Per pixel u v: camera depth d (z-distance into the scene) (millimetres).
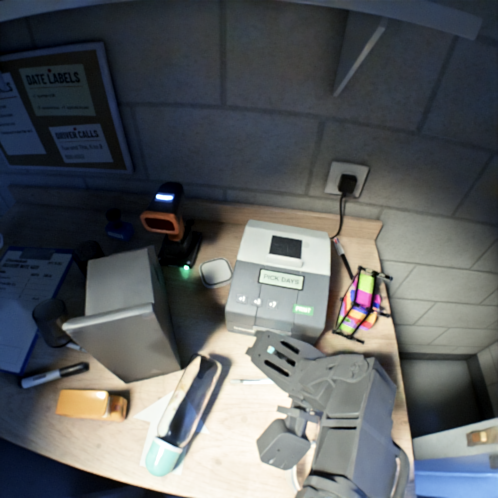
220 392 448
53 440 364
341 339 523
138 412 414
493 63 371
